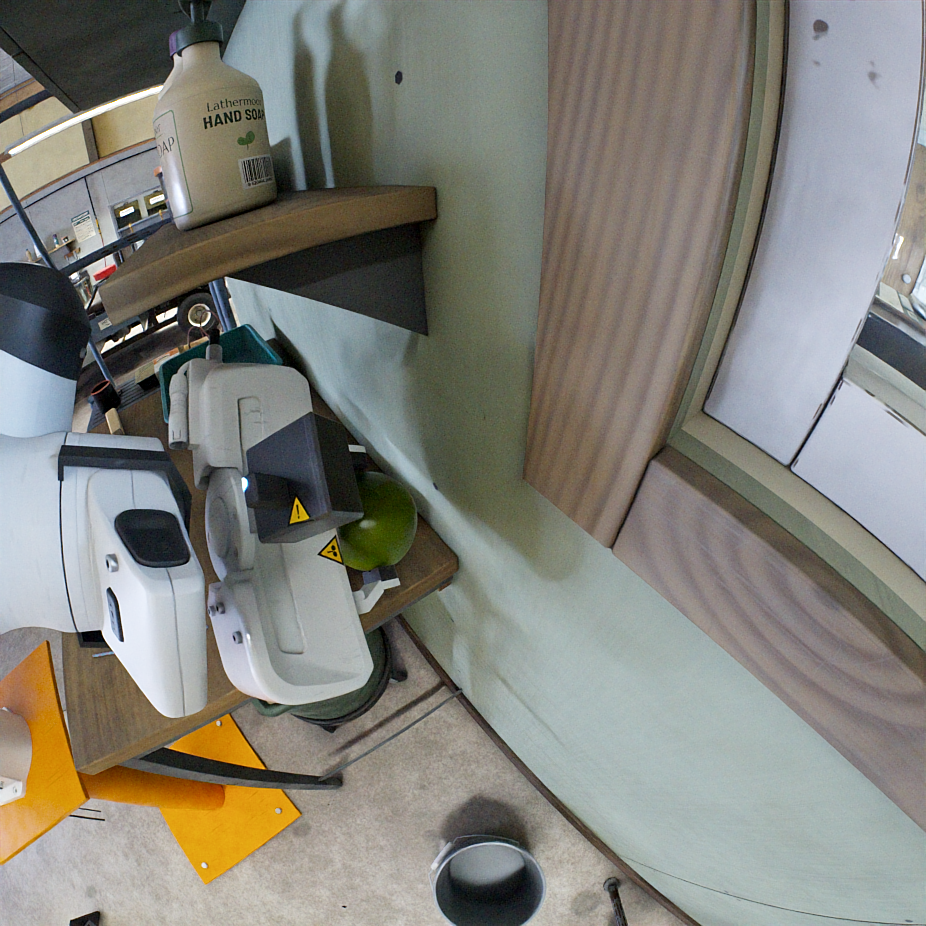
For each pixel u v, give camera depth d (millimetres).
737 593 111
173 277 113
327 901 559
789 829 120
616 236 95
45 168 2193
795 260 83
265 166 175
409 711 1008
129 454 113
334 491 137
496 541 293
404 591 359
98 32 112
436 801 808
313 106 207
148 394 915
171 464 124
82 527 92
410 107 141
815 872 97
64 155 2298
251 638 142
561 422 155
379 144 175
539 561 251
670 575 138
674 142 65
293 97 223
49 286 110
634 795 308
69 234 2951
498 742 851
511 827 745
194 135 131
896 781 52
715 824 193
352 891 592
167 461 123
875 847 59
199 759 364
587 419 142
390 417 363
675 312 92
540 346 144
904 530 77
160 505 113
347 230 149
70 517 89
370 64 141
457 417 254
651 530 137
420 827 750
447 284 194
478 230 156
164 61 255
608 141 79
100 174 2804
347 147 202
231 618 149
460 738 947
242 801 741
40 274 105
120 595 88
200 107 121
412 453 357
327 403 582
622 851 510
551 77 77
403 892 602
